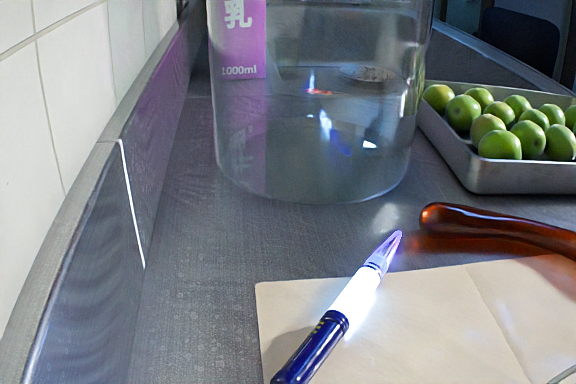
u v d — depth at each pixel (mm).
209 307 233
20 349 100
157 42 382
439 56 990
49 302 117
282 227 296
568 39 2504
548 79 687
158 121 319
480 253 273
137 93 268
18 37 116
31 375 96
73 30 167
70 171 171
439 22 1104
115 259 191
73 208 158
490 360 198
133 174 235
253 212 310
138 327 218
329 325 204
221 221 300
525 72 709
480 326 219
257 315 228
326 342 197
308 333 218
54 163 153
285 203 320
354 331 219
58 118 157
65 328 124
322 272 259
